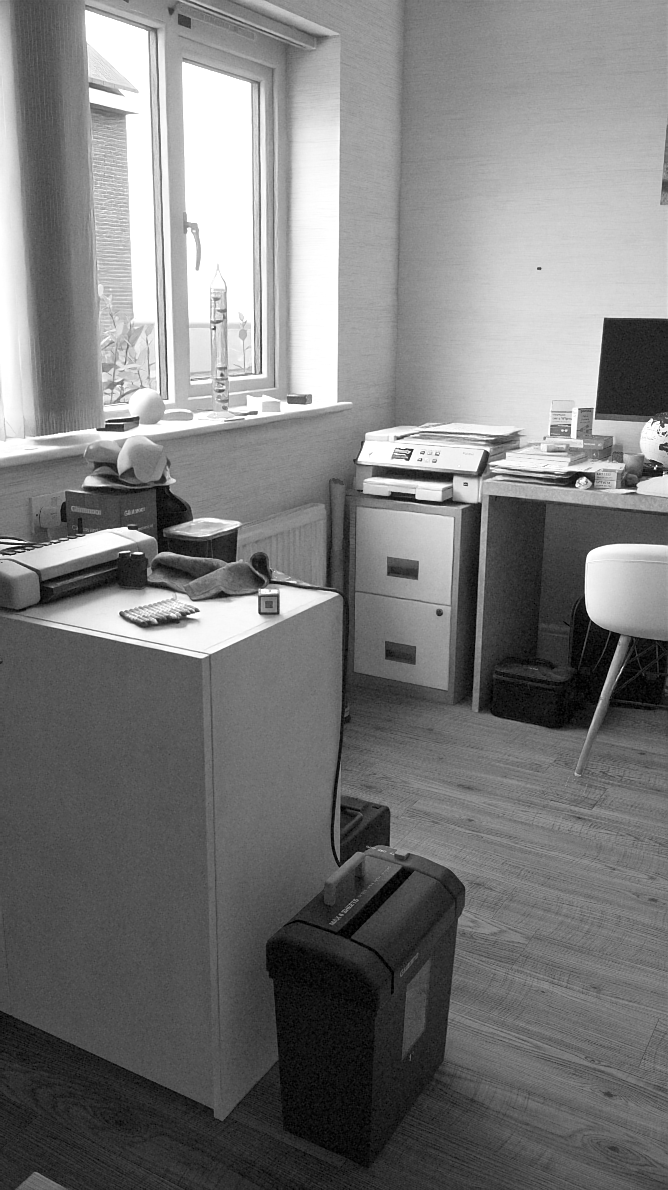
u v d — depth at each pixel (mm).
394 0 3525
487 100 3525
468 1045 1876
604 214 3422
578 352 3568
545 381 3648
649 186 3334
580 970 2090
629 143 3334
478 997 2007
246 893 1659
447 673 3453
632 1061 1838
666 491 2966
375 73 3484
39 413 2496
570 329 3563
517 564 3529
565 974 2078
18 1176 1582
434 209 3704
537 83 3432
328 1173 1595
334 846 1864
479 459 3308
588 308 3517
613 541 3657
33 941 1801
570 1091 1766
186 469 2902
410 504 3379
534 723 3306
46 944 1785
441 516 3334
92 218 2550
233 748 1566
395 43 3572
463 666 3498
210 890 1568
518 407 3718
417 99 3644
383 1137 1637
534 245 3559
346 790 2858
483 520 3236
